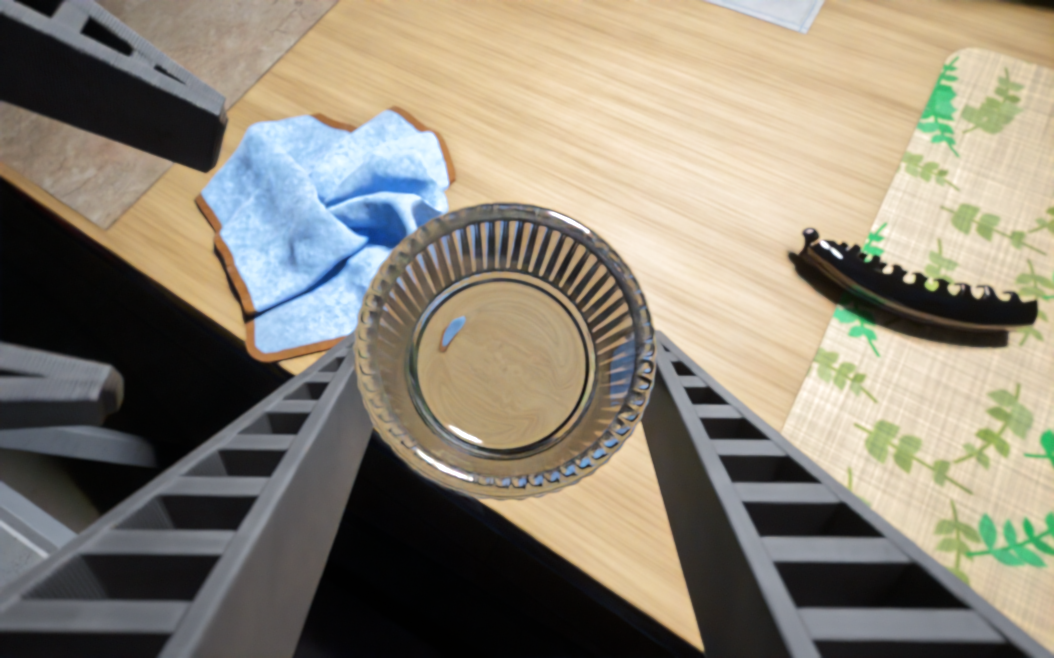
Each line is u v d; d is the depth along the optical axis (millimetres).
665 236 393
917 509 310
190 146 78
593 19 486
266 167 406
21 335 1315
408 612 806
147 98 70
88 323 1315
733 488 61
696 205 402
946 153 403
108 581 55
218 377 1235
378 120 429
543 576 1027
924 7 463
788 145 417
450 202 418
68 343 1297
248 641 53
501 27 490
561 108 448
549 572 1029
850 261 348
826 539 55
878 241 378
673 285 377
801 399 339
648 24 478
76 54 64
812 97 434
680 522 74
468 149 438
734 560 55
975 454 319
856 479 319
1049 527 302
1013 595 290
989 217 380
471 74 470
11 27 61
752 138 422
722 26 471
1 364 50
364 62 485
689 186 409
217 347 1265
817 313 362
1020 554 298
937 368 341
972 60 436
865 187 398
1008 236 373
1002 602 290
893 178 399
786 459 67
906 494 314
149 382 1242
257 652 54
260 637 55
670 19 479
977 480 314
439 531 1071
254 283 392
